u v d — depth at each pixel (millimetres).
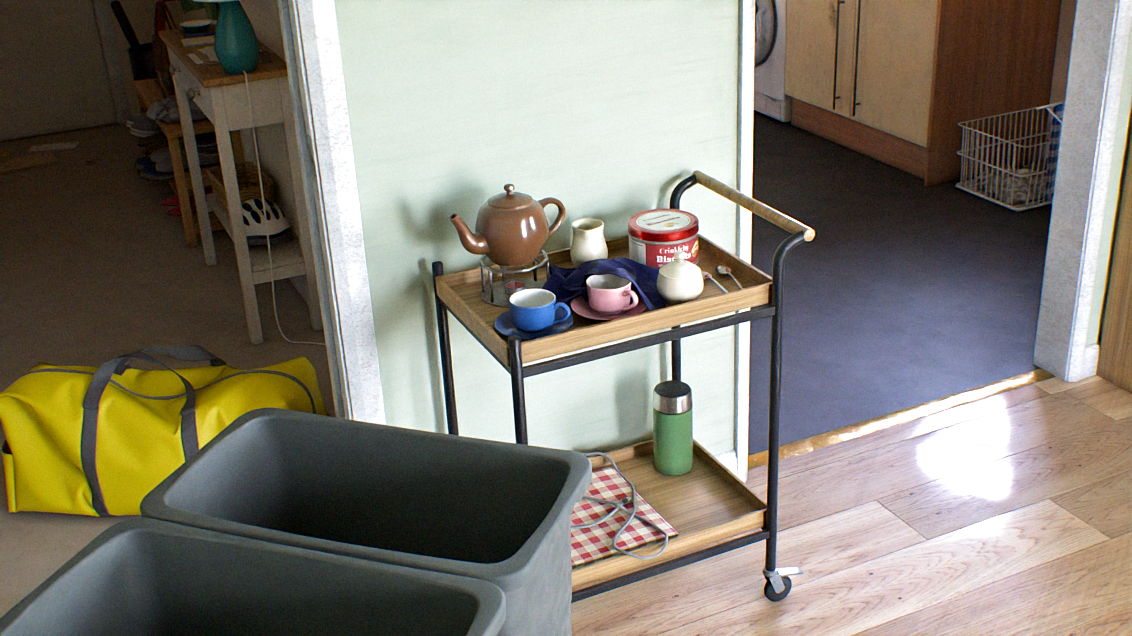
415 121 2432
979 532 2898
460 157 2500
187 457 2986
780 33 5752
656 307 2385
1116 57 3144
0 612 2792
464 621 1369
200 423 2978
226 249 4766
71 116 6349
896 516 2972
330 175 2385
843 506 3019
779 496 3071
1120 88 3182
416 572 1383
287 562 1437
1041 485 3063
